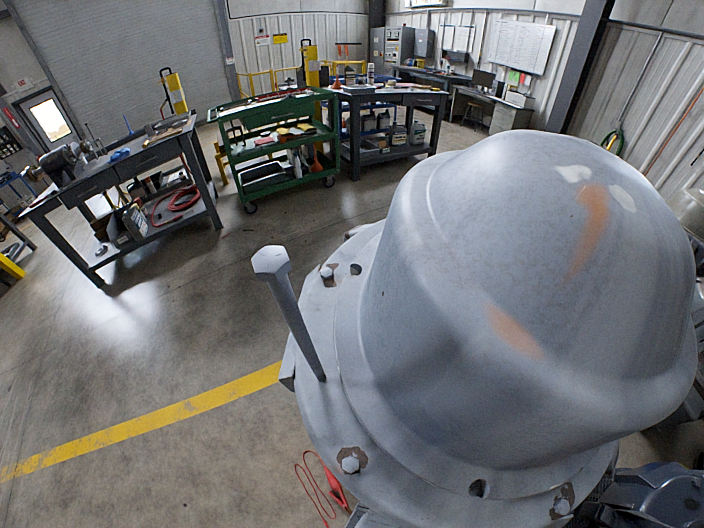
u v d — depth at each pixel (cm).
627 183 9.9
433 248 16.2
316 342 32.6
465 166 18.0
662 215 8.8
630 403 7.9
